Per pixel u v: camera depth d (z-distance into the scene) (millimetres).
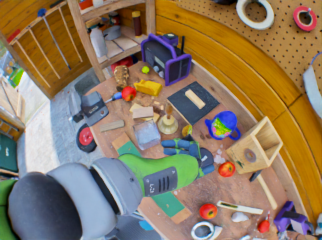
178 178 139
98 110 564
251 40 270
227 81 516
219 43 422
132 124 553
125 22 933
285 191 371
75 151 1364
